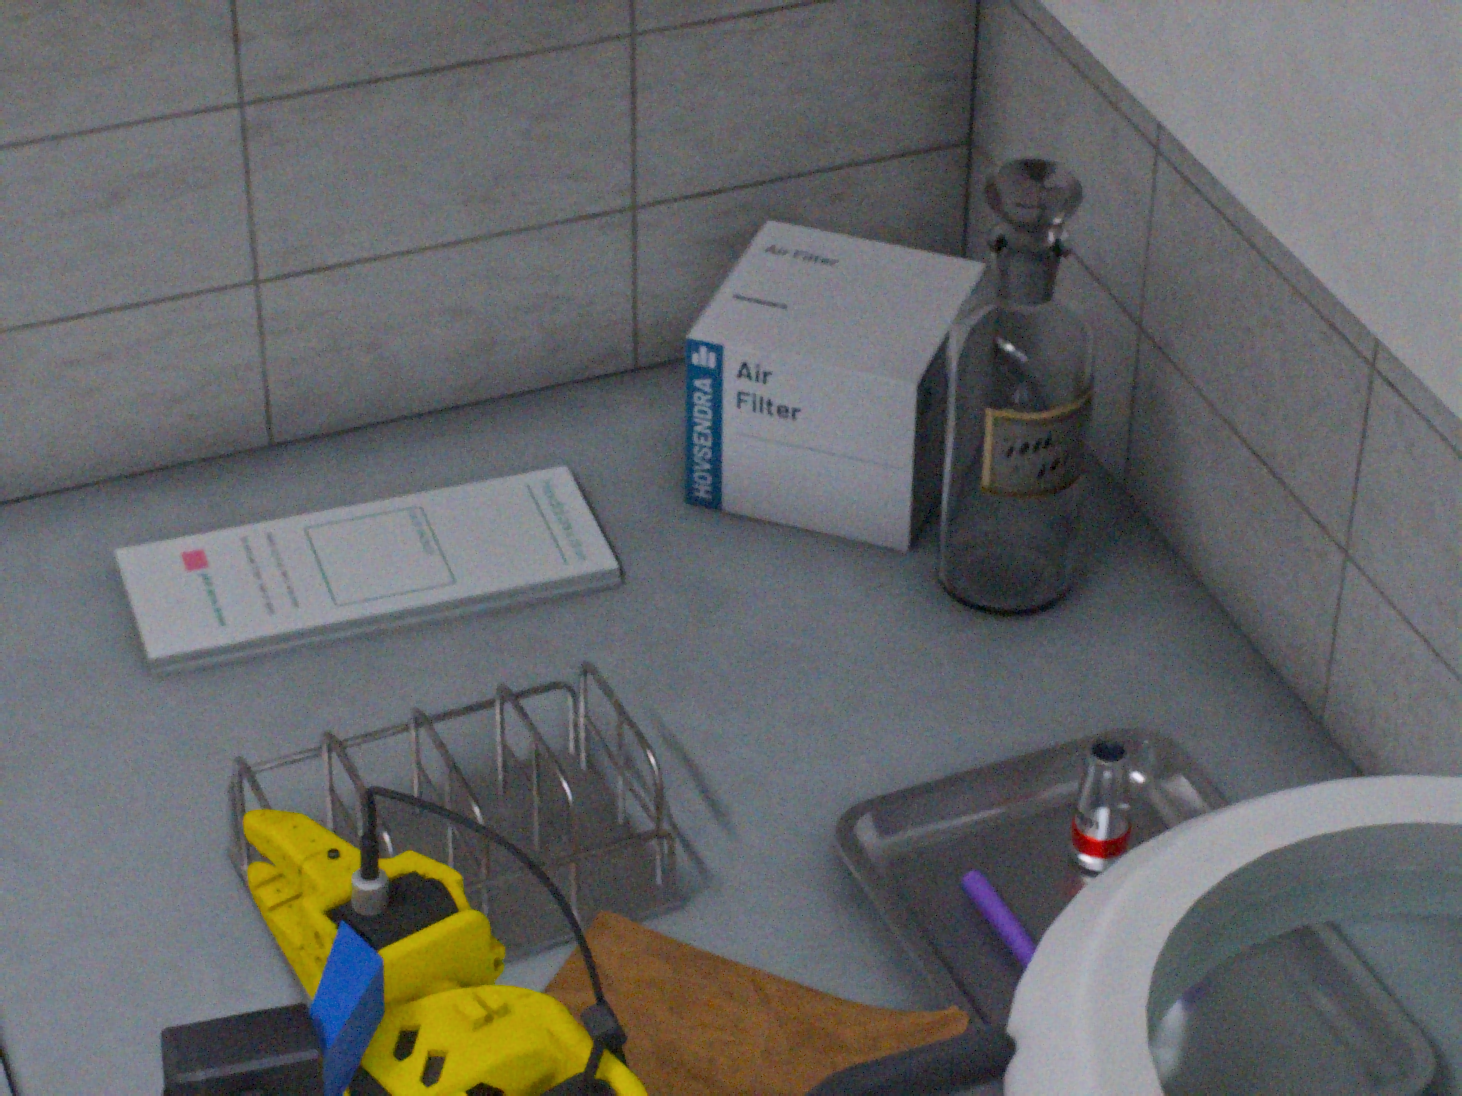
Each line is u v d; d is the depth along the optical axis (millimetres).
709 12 1706
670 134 1738
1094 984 624
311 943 1031
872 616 1646
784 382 1654
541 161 1717
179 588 1636
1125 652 1627
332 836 1062
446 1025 1011
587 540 1673
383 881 1023
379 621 1627
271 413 1739
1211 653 1628
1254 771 1558
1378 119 798
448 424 1771
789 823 1523
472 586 1641
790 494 1691
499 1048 1004
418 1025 1012
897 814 1507
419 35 1649
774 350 1650
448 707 1585
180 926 1462
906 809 1508
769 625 1639
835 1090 613
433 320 1746
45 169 1611
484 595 1639
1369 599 1514
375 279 1718
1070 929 645
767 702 1592
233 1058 950
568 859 1432
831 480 1678
